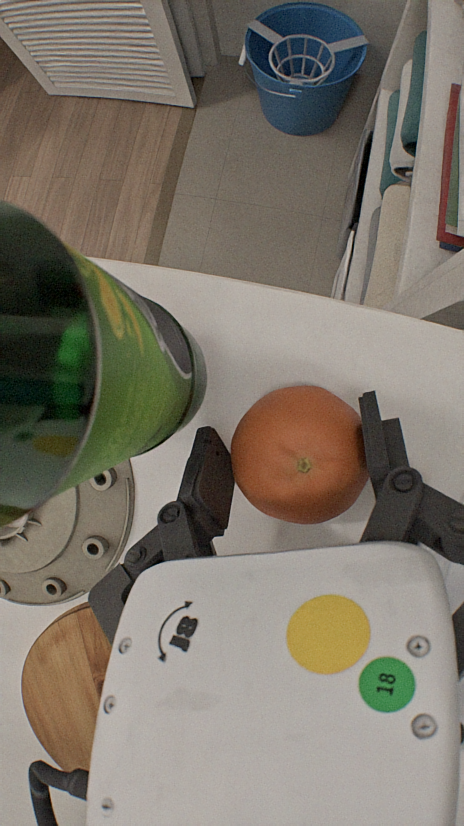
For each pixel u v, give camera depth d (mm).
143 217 1106
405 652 83
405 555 101
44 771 107
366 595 97
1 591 225
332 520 213
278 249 1076
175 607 116
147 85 972
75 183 1116
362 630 90
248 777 73
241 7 819
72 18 716
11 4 650
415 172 344
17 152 1126
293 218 1064
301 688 85
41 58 888
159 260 1112
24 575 223
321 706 80
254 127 1048
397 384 204
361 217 673
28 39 805
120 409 80
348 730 74
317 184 1048
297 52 926
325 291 1074
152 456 220
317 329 206
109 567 224
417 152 344
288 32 851
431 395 202
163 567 131
